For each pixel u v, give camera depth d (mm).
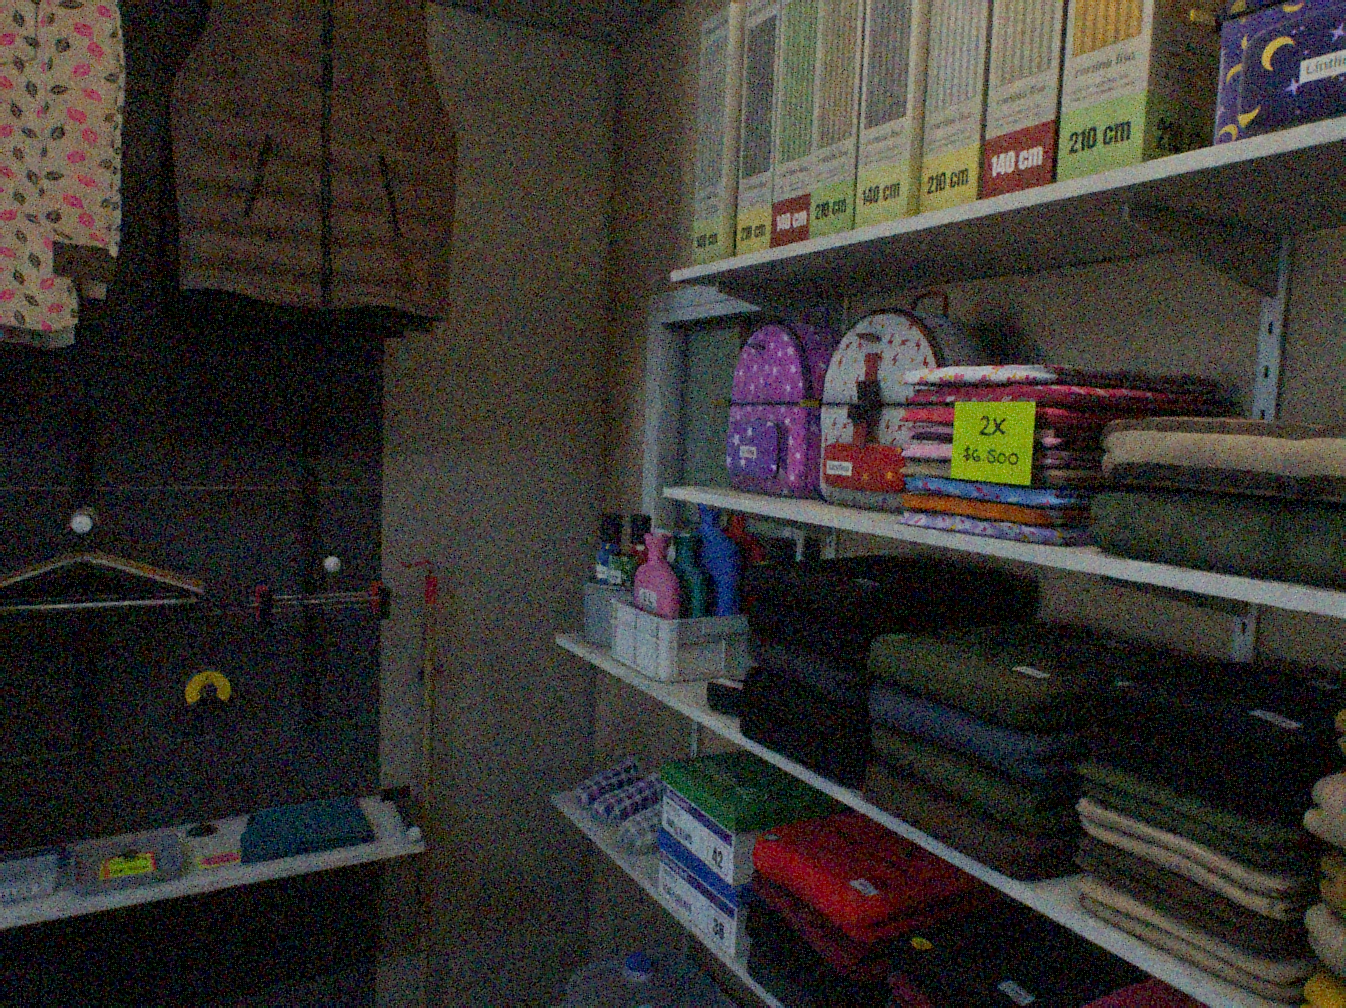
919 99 1229
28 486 2059
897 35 1245
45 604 2094
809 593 1326
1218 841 860
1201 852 871
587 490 2697
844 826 1515
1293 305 1116
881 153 1272
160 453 2174
